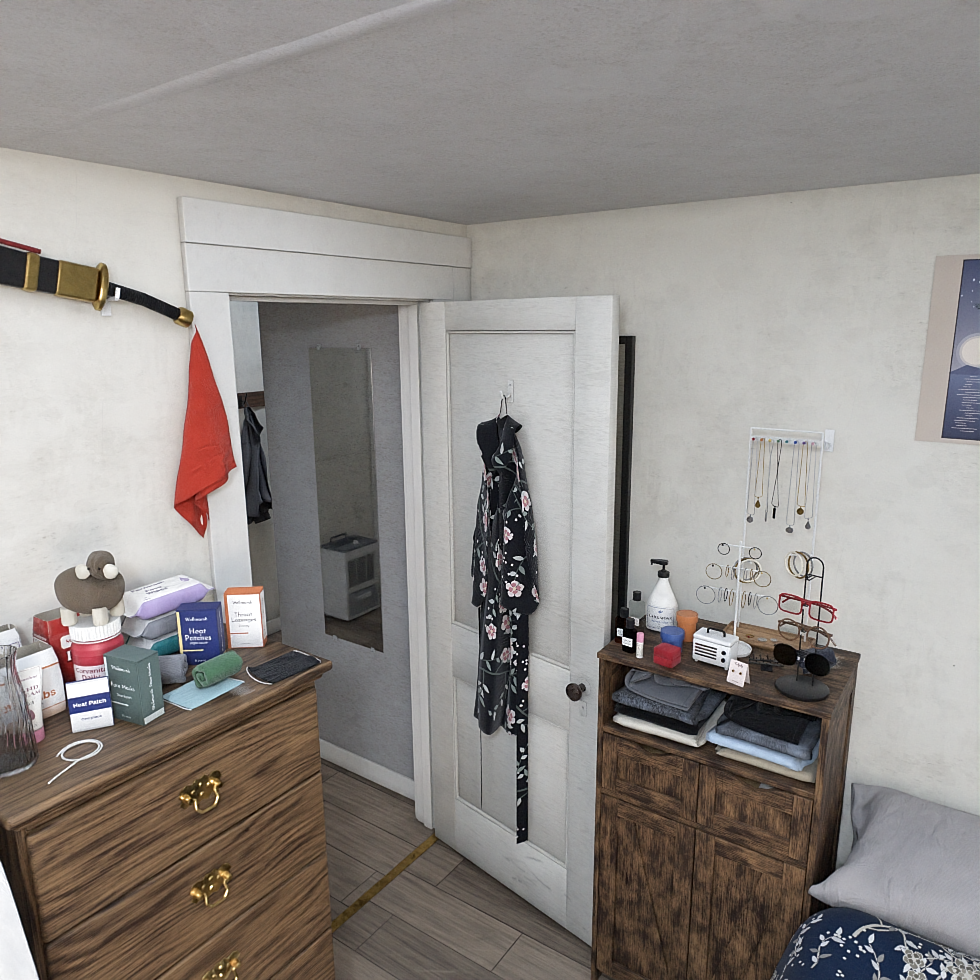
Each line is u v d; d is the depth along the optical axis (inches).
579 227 91.96
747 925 74.06
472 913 97.63
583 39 35.49
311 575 126.43
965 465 73.02
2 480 57.76
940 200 70.28
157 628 63.64
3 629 57.19
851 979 58.26
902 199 72.02
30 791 46.25
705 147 57.62
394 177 68.28
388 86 42.23
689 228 84.28
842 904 67.23
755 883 73.08
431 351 95.14
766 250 80.01
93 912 49.55
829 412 79.32
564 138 54.50
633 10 32.22
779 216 78.65
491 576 88.90
